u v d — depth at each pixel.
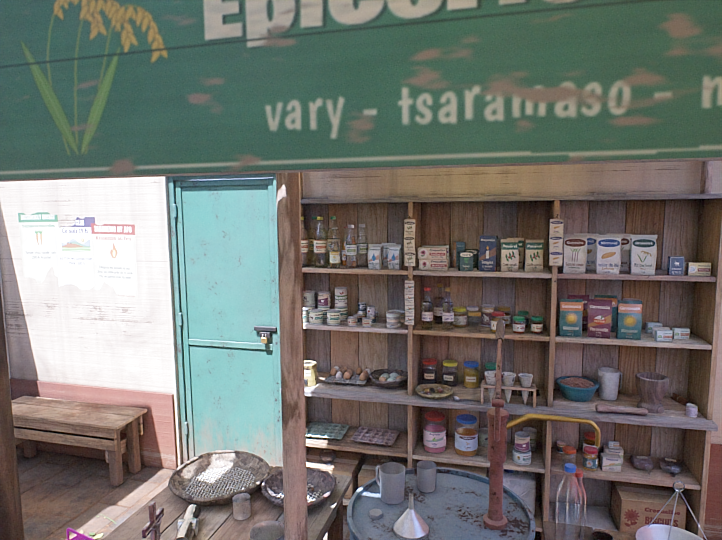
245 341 3.557
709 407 2.504
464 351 3.082
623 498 2.702
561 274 2.619
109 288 3.725
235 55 0.409
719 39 0.324
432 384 2.986
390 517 1.646
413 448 2.973
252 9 0.401
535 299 2.943
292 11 0.393
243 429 3.642
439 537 1.542
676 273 2.513
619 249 2.564
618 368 2.875
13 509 0.580
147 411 3.739
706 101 0.330
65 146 0.460
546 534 1.809
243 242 3.475
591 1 0.340
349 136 0.393
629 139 0.344
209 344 3.620
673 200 2.706
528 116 0.359
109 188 3.628
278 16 0.396
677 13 0.329
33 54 0.458
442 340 3.109
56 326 3.890
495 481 1.574
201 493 1.930
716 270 2.444
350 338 3.259
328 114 0.395
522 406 2.711
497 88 0.362
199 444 3.751
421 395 2.826
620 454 2.788
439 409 3.163
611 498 2.916
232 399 3.636
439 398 2.806
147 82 0.432
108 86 0.442
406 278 3.122
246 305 3.523
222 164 0.423
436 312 2.987
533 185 2.906
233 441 3.674
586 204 2.817
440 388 2.969
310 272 2.971
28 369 4.010
